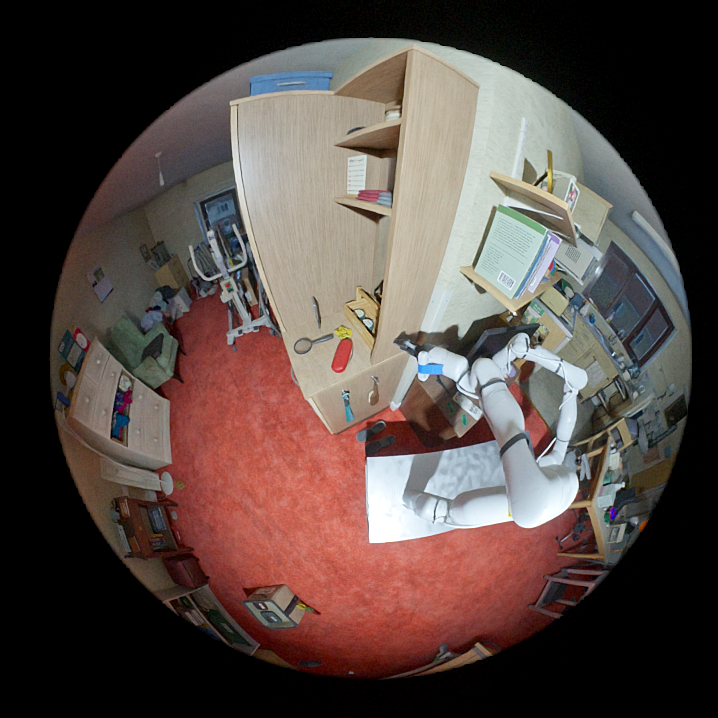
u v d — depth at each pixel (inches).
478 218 13.66
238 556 22.10
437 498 17.17
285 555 26.96
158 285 62.76
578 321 50.08
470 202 11.97
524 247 11.56
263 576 19.79
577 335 52.83
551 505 3.70
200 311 83.03
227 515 30.40
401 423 54.59
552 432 49.93
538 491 4.74
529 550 21.84
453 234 16.01
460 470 29.24
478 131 5.29
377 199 14.42
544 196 6.18
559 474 4.73
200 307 85.51
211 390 54.92
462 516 10.26
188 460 37.12
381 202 12.89
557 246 11.67
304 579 22.48
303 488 40.98
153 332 43.10
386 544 32.42
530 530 27.50
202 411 49.32
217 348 66.99
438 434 40.10
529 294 17.79
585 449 41.22
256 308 83.39
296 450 47.41
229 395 54.92
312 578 23.20
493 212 13.58
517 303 15.60
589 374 47.99
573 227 8.70
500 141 5.41
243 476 39.73
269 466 43.29
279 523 33.28
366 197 14.65
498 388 12.53
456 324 32.05
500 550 25.95
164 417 40.85
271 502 36.80
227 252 49.45
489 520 8.30
